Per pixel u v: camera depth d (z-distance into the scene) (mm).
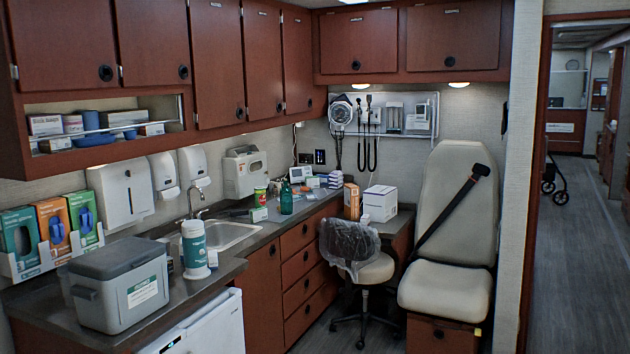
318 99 3260
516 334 2474
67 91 1524
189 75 2022
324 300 3095
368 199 3046
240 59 2354
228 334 1911
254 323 2308
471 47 2616
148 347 1553
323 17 3001
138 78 1767
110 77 1647
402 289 2667
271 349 2485
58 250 1793
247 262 2031
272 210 2775
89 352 1484
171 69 1921
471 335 2521
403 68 2845
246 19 2374
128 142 1772
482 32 2572
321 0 2723
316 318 3192
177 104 2048
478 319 2462
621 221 5041
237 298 1950
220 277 1864
